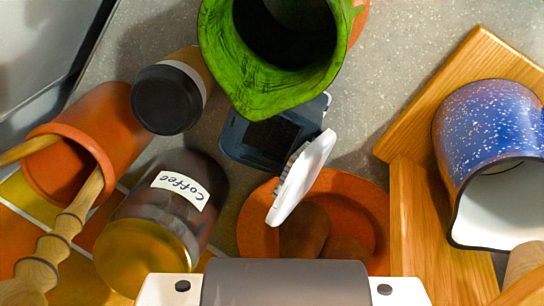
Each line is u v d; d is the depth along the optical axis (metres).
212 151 0.579
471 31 0.462
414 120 0.497
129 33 0.527
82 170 0.535
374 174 0.553
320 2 0.467
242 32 0.445
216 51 0.349
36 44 0.512
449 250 0.422
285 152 0.482
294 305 0.158
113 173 0.468
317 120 0.455
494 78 0.459
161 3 0.505
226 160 0.581
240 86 0.359
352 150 0.544
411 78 0.494
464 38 0.466
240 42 0.387
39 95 0.622
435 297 0.361
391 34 0.477
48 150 0.505
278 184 0.429
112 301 0.517
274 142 0.479
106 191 0.471
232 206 0.612
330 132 0.446
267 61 0.426
